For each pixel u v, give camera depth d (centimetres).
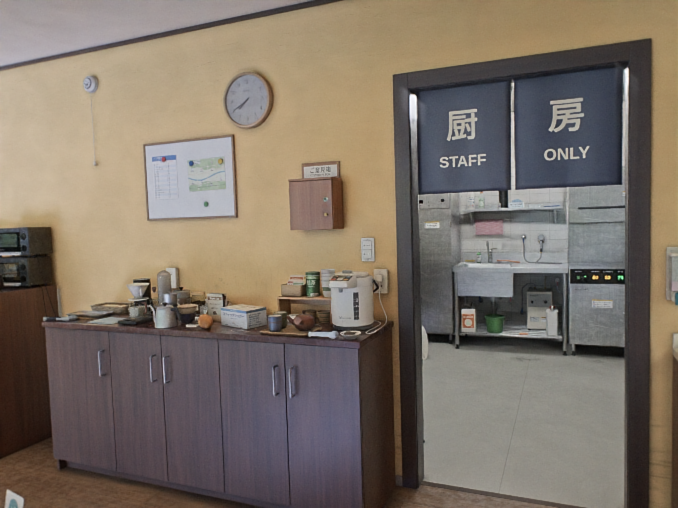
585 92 233.9
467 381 444.5
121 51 325.4
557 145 240.2
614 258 540.4
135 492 275.7
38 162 359.7
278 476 245.2
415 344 266.5
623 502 251.7
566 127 238.5
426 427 349.4
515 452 308.4
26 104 360.2
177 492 274.4
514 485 270.8
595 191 494.5
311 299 268.0
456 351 545.1
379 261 270.4
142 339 271.1
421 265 579.3
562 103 238.4
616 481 271.6
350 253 276.3
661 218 221.2
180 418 265.1
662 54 217.0
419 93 262.6
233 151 297.7
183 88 309.5
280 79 284.8
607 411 367.6
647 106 219.1
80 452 294.2
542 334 534.5
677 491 214.3
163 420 269.5
